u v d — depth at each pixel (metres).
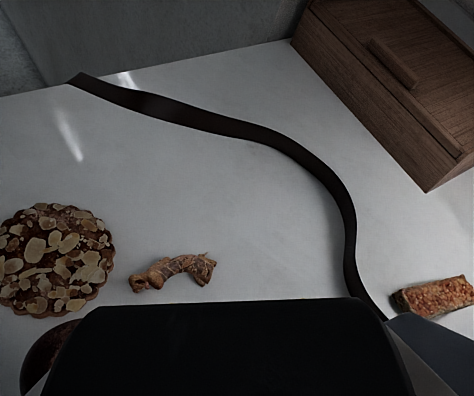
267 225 0.439
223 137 0.488
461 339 0.309
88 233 0.366
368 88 0.542
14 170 0.395
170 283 0.377
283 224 0.445
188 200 0.429
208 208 0.430
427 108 0.503
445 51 0.590
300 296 0.405
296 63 0.603
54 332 0.276
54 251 0.348
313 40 0.586
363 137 0.556
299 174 0.489
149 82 0.504
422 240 0.486
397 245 0.472
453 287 0.442
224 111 0.512
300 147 0.481
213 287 0.386
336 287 0.421
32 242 0.346
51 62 1.501
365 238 0.465
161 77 0.514
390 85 0.516
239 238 0.421
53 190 0.395
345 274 0.427
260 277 0.404
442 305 0.427
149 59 0.913
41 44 1.525
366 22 0.574
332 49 0.566
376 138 0.558
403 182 0.530
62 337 0.271
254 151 0.490
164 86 0.507
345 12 0.573
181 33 0.780
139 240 0.391
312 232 0.449
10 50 1.707
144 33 0.892
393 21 0.596
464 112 0.520
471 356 0.292
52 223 0.360
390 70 0.523
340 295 0.417
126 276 0.369
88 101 0.463
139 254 0.383
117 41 1.010
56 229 0.359
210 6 0.687
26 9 1.526
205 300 0.377
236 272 0.400
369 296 0.395
